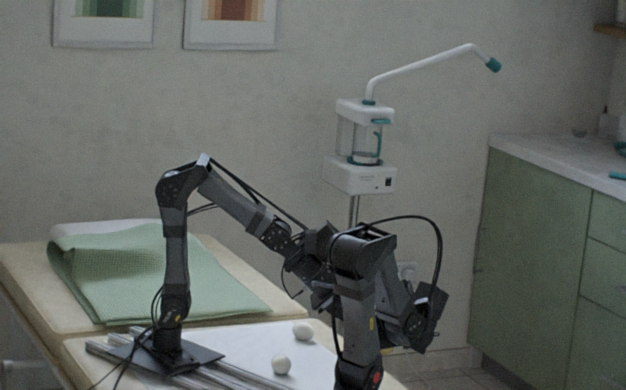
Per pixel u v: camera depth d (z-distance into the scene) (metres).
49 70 3.949
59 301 3.241
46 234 4.079
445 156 4.652
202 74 4.168
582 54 4.798
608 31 4.672
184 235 2.800
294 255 2.845
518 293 4.578
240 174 4.318
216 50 4.168
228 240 4.362
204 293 3.317
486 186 4.736
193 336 3.079
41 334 3.140
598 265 4.179
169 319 2.836
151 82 4.101
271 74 4.273
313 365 2.965
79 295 3.269
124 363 2.866
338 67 4.374
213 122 4.228
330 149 4.441
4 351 4.119
